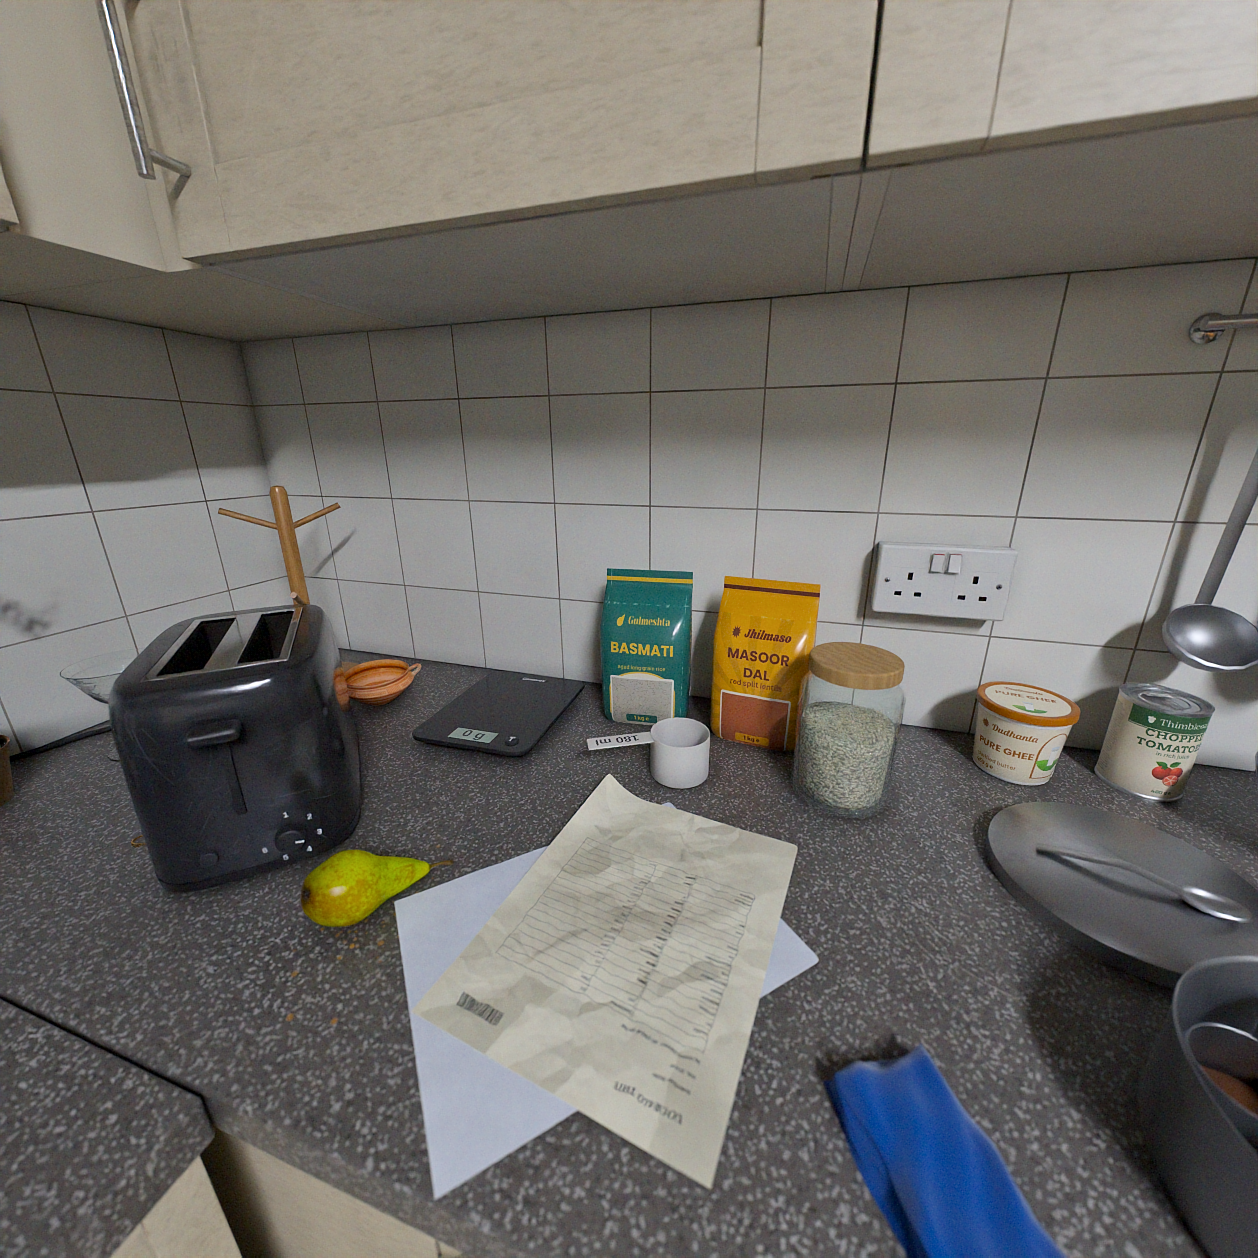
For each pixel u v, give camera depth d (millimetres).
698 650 803
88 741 712
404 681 799
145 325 767
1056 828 512
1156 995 378
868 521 677
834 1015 366
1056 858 475
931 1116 291
